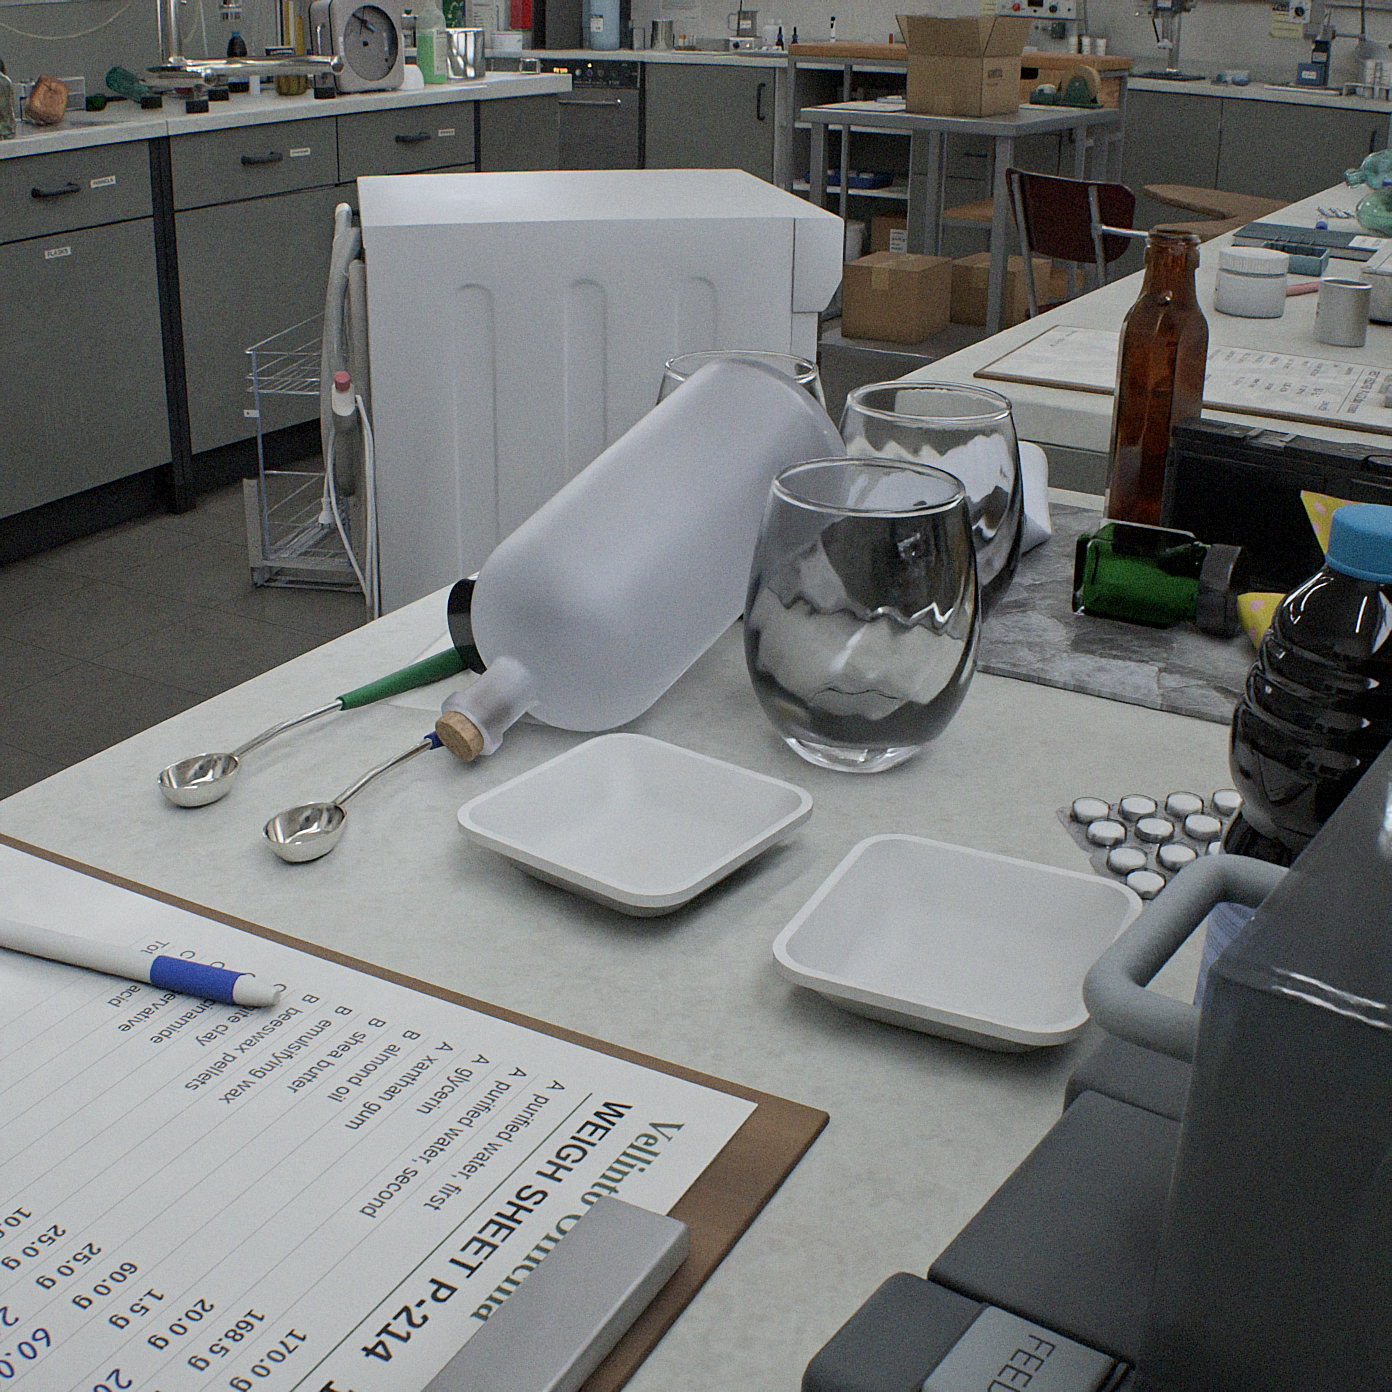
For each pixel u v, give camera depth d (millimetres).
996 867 533
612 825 598
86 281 3582
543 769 589
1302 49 6122
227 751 651
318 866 569
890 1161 431
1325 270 1822
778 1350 369
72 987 489
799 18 7093
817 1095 457
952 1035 469
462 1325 368
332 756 648
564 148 7134
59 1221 394
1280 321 1519
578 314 2278
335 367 2455
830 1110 451
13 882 545
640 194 2489
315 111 4035
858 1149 436
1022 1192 290
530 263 2236
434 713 686
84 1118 432
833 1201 417
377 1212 403
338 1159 421
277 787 623
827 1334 374
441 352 2259
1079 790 629
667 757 605
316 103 4036
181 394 3904
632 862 574
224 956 507
